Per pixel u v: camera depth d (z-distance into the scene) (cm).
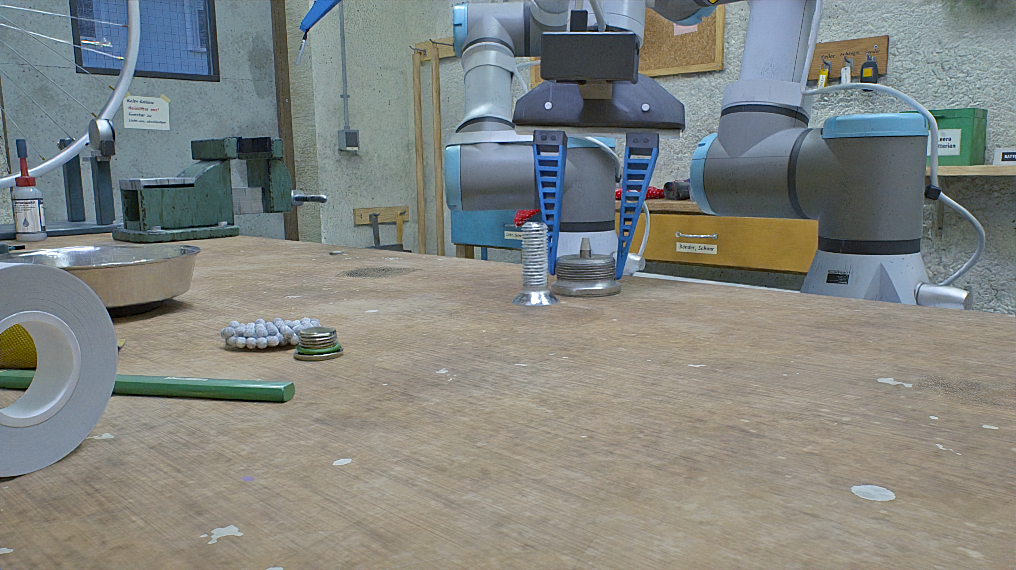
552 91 63.2
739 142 79.5
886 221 70.5
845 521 22.5
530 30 109.0
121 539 22.2
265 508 24.0
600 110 62.1
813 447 28.3
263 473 26.8
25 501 24.8
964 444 28.3
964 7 178.2
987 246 181.0
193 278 74.7
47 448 27.7
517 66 107.7
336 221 298.2
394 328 50.2
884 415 31.6
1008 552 20.6
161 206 113.4
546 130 63.3
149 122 264.1
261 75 291.3
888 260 70.9
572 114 62.6
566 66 55.4
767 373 38.1
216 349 45.2
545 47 55.5
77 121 248.4
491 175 98.1
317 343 42.2
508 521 22.9
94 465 27.8
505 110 104.0
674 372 38.6
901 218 70.5
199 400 35.3
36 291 27.1
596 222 99.3
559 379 37.7
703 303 56.9
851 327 48.0
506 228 234.4
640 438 29.5
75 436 28.7
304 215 301.2
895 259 70.9
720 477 25.7
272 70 294.3
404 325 51.0
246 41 285.9
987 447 28.0
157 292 55.2
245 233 292.7
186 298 63.2
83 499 24.9
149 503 24.5
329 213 295.9
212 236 116.4
